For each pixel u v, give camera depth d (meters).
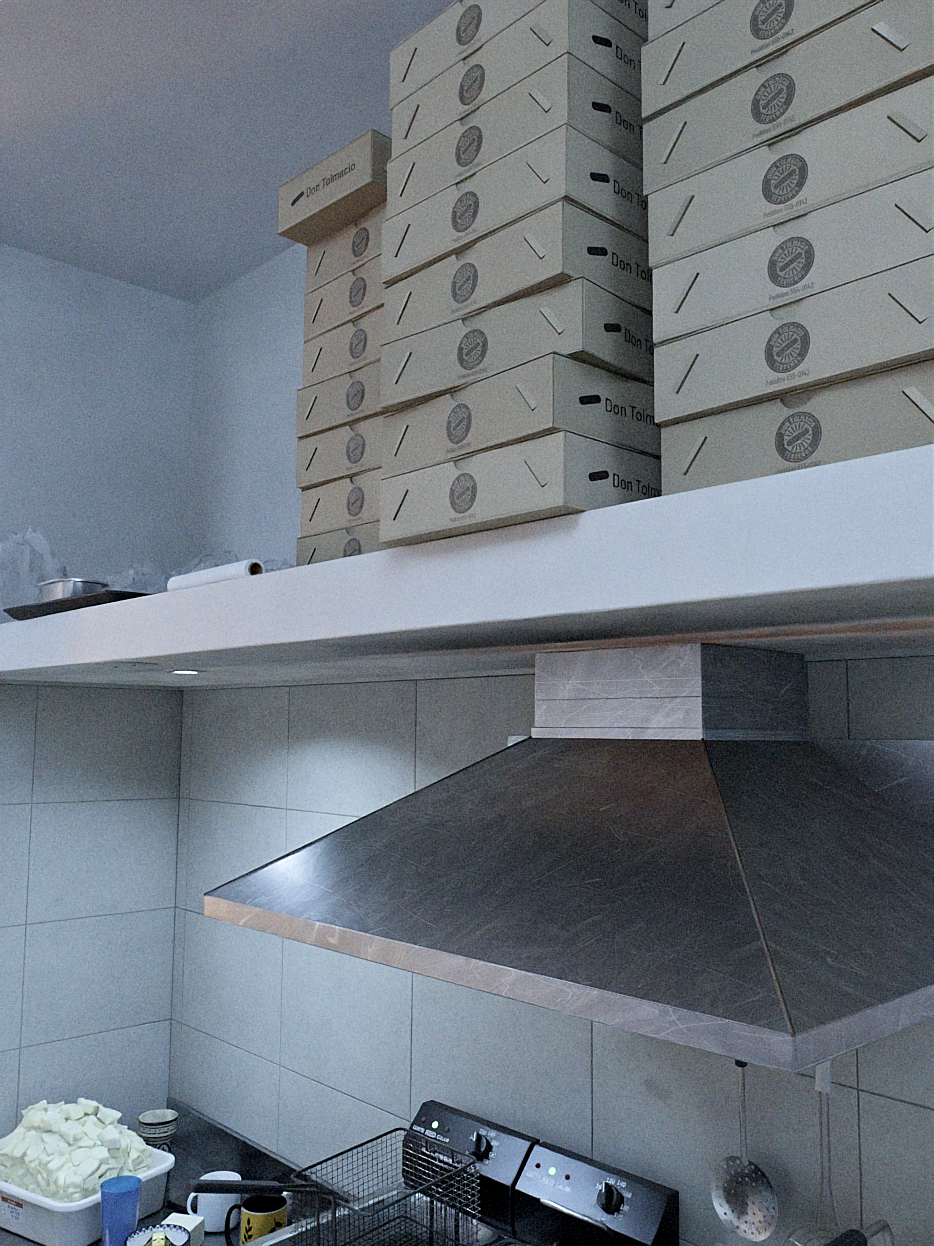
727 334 0.921
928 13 0.807
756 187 0.912
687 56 0.969
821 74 0.871
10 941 2.439
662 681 1.327
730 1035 0.838
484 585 1.102
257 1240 1.616
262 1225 1.970
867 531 0.797
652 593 0.941
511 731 1.879
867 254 0.836
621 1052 1.650
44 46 1.791
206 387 2.787
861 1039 0.871
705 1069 1.537
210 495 2.728
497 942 1.067
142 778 2.687
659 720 1.325
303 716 2.361
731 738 1.314
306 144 2.083
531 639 1.284
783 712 1.411
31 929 2.473
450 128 1.141
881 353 0.811
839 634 1.183
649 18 1.008
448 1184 1.694
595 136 1.039
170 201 2.313
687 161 0.966
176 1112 2.442
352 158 1.442
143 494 2.729
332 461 1.514
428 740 2.042
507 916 1.101
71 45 1.788
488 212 1.079
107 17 1.717
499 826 1.284
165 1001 2.690
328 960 2.226
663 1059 1.592
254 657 1.646
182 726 2.768
